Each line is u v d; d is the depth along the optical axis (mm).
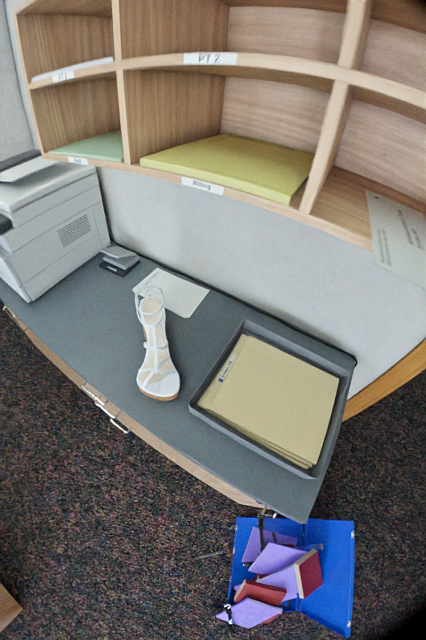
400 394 1248
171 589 686
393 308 489
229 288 800
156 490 989
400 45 188
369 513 828
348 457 1040
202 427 528
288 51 296
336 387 555
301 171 304
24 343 1516
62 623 532
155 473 1042
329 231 230
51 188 644
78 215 779
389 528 751
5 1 422
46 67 319
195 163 299
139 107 282
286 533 830
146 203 768
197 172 282
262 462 470
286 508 400
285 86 345
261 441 491
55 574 687
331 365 583
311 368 595
